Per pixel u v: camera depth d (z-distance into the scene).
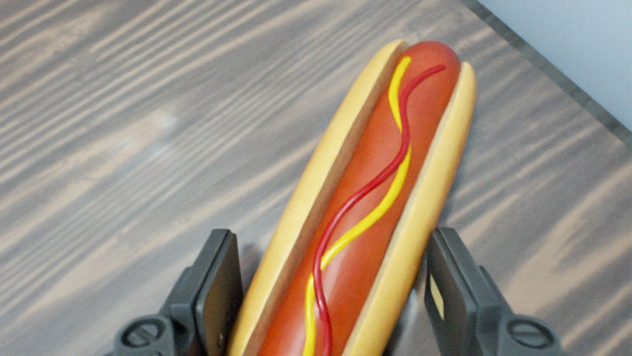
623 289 0.141
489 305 0.090
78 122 0.172
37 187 0.162
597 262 0.145
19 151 0.168
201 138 0.167
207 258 0.111
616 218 0.150
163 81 0.178
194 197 0.159
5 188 0.163
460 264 0.105
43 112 0.174
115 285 0.148
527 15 0.172
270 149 0.165
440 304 0.114
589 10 0.148
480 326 0.092
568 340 0.136
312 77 0.176
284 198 0.157
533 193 0.154
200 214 0.156
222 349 0.111
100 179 0.162
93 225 0.156
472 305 0.093
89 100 0.176
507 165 0.159
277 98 0.173
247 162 0.163
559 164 0.158
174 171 0.163
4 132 0.172
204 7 0.191
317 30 0.184
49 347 0.141
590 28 0.152
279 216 0.155
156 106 0.173
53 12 0.193
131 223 0.156
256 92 0.174
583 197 0.153
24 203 0.160
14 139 0.170
